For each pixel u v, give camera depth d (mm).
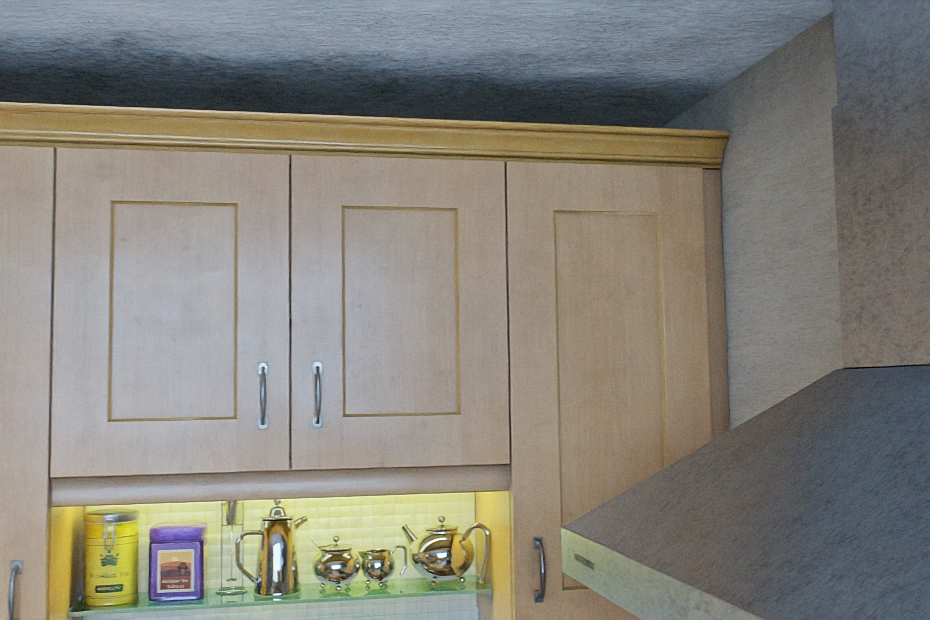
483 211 1839
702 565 931
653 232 1909
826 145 1591
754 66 1828
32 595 1633
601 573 1154
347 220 1795
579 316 1866
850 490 846
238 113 1732
